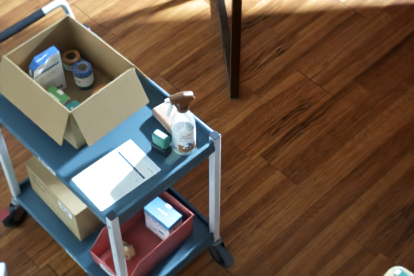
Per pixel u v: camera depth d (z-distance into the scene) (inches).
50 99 86.58
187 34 137.25
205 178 119.21
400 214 115.18
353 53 134.11
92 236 105.95
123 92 88.88
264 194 117.40
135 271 99.06
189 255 103.25
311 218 114.87
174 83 130.58
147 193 85.46
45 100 87.20
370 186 118.09
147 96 94.83
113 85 87.94
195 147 90.21
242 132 124.35
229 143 123.09
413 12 139.66
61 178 88.04
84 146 90.46
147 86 95.77
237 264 110.54
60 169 88.59
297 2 141.62
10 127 92.23
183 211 103.88
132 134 91.42
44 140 91.04
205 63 133.17
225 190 117.88
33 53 93.41
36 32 137.81
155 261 102.06
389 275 80.65
